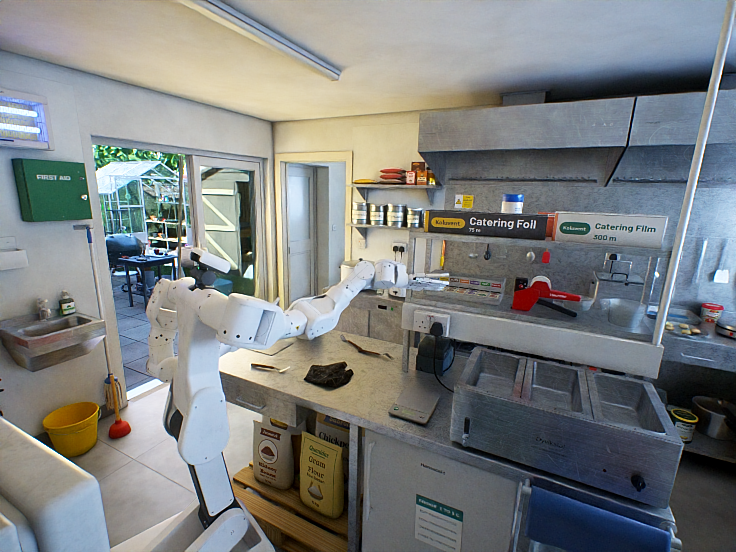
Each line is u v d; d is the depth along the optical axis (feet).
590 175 8.963
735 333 7.136
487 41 5.764
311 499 6.069
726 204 8.041
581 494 3.400
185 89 9.018
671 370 9.091
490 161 9.932
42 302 7.697
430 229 5.075
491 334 4.766
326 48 6.208
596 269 9.404
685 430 7.596
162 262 17.421
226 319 3.348
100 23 5.465
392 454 4.444
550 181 9.344
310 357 5.968
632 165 8.553
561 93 8.556
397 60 6.687
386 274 4.485
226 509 4.418
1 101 6.713
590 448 3.331
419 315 5.055
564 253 9.666
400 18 5.076
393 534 4.683
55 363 7.438
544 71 7.081
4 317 7.178
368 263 4.540
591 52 6.098
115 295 19.274
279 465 6.400
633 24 5.082
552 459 3.508
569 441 3.404
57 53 6.760
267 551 4.553
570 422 3.367
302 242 16.881
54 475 1.154
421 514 4.411
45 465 1.194
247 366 5.612
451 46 5.994
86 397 8.704
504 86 8.118
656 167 8.362
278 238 13.931
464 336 4.938
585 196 9.206
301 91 8.939
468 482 4.044
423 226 10.695
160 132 9.495
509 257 10.312
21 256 6.989
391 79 7.817
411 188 11.221
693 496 7.135
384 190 11.636
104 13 5.144
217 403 3.881
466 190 10.491
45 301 7.371
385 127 11.221
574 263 9.605
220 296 3.521
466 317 4.875
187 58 6.853
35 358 6.793
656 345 3.984
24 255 7.027
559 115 6.940
